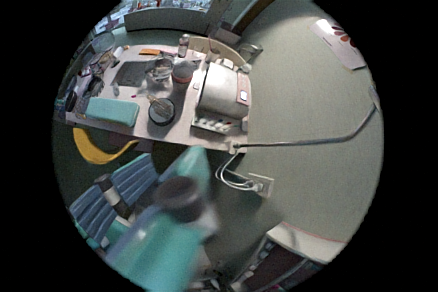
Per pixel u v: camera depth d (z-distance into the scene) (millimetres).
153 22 587
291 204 188
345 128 83
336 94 96
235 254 273
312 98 176
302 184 180
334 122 115
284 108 279
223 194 561
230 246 337
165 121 281
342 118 90
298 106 226
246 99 343
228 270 220
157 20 576
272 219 223
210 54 336
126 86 242
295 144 170
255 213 301
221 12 491
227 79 320
